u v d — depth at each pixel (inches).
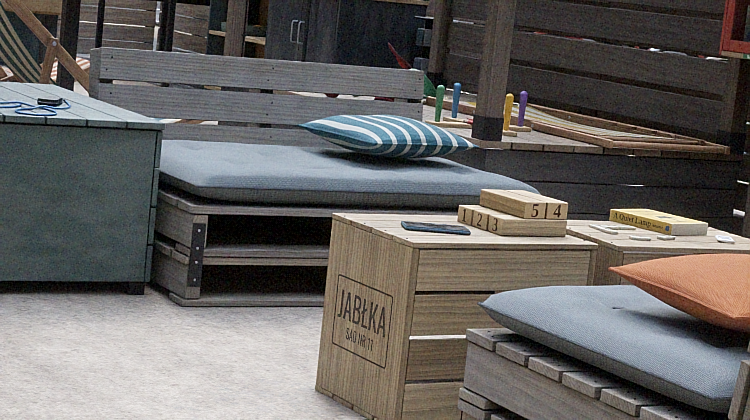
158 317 178.97
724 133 273.17
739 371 105.45
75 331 168.41
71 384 148.00
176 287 187.40
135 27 521.84
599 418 118.42
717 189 273.29
